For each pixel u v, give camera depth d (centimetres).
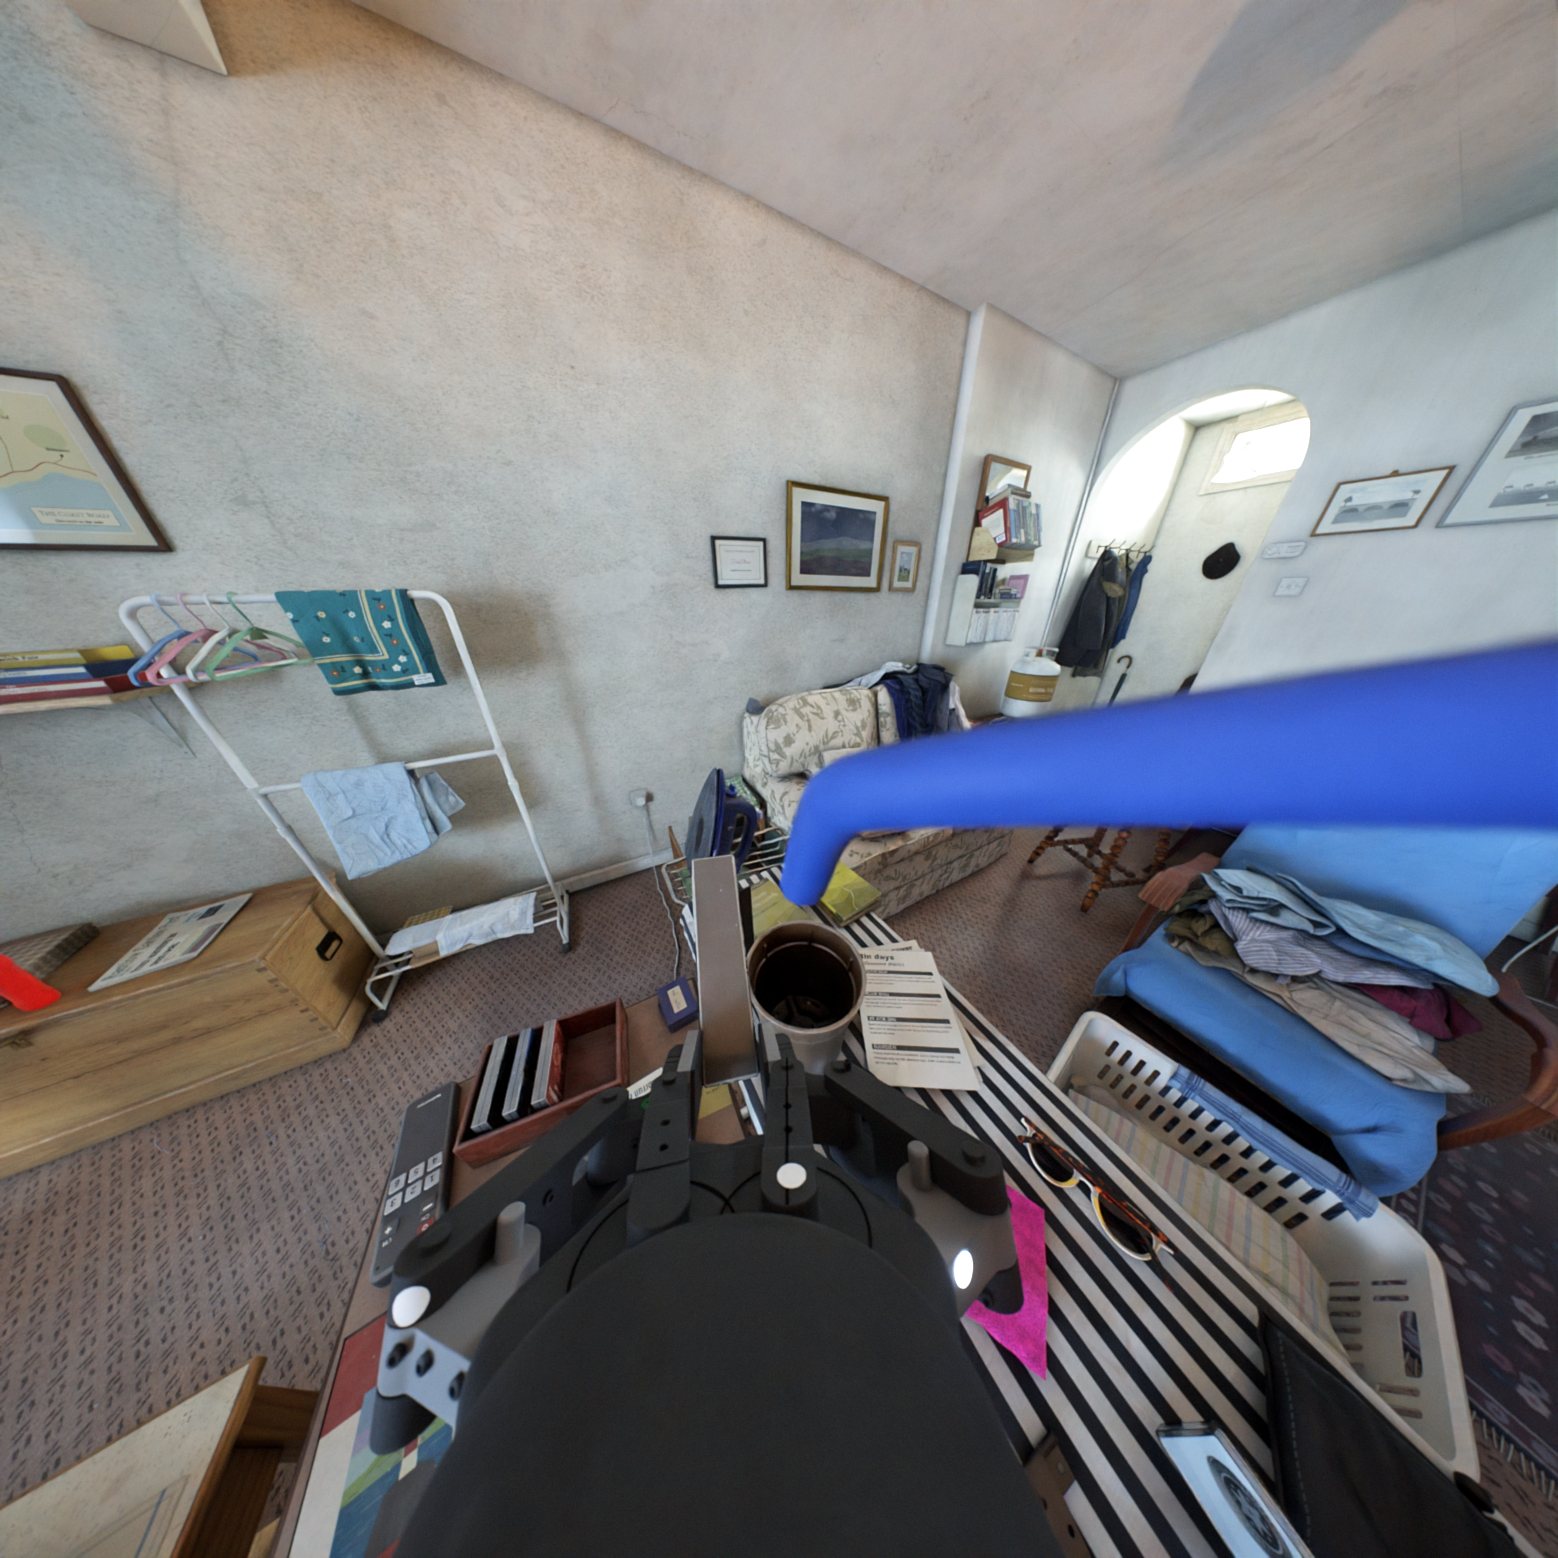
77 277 72.0
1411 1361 64.5
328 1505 25.9
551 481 122.0
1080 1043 103.8
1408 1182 74.2
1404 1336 66.6
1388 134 97.9
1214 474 273.6
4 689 75.6
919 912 169.7
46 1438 59.1
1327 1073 82.0
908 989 58.4
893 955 64.1
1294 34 80.3
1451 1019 82.1
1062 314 167.1
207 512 91.4
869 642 215.2
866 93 91.7
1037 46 83.2
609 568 140.0
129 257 73.8
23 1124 86.9
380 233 87.4
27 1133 87.9
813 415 152.4
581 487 126.4
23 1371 64.7
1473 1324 67.3
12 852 96.5
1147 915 106.6
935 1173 8.3
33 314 71.3
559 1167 8.7
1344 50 82.5
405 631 102.7
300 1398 35.0
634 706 165.4
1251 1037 92.3
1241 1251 68.5
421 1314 6.1
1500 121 94.1
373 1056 115.7
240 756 111.5
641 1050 56.5
